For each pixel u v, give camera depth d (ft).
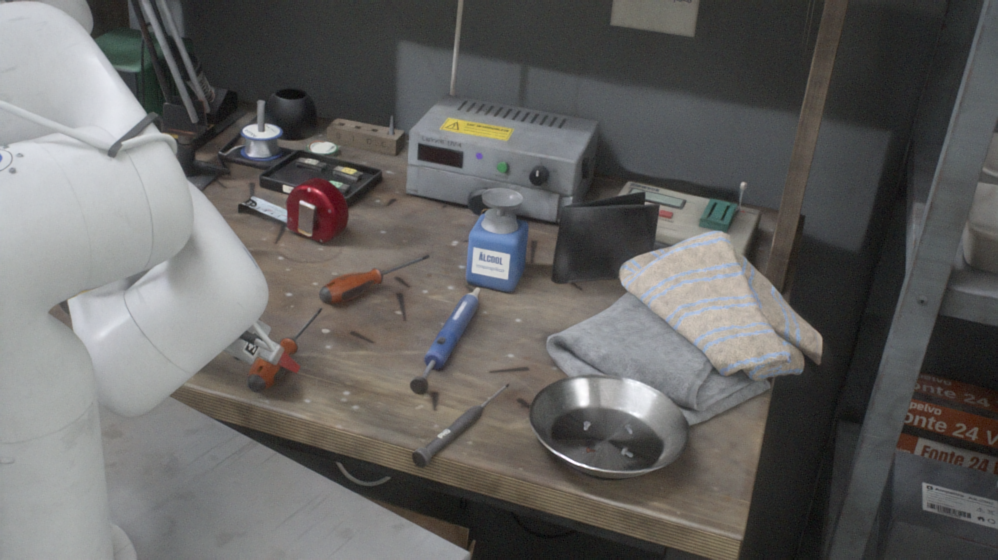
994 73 3.256
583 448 3.250
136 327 2.542
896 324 3.679
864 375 5.225
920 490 4.459
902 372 3.744
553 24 5.023
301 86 5.577
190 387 3.459
